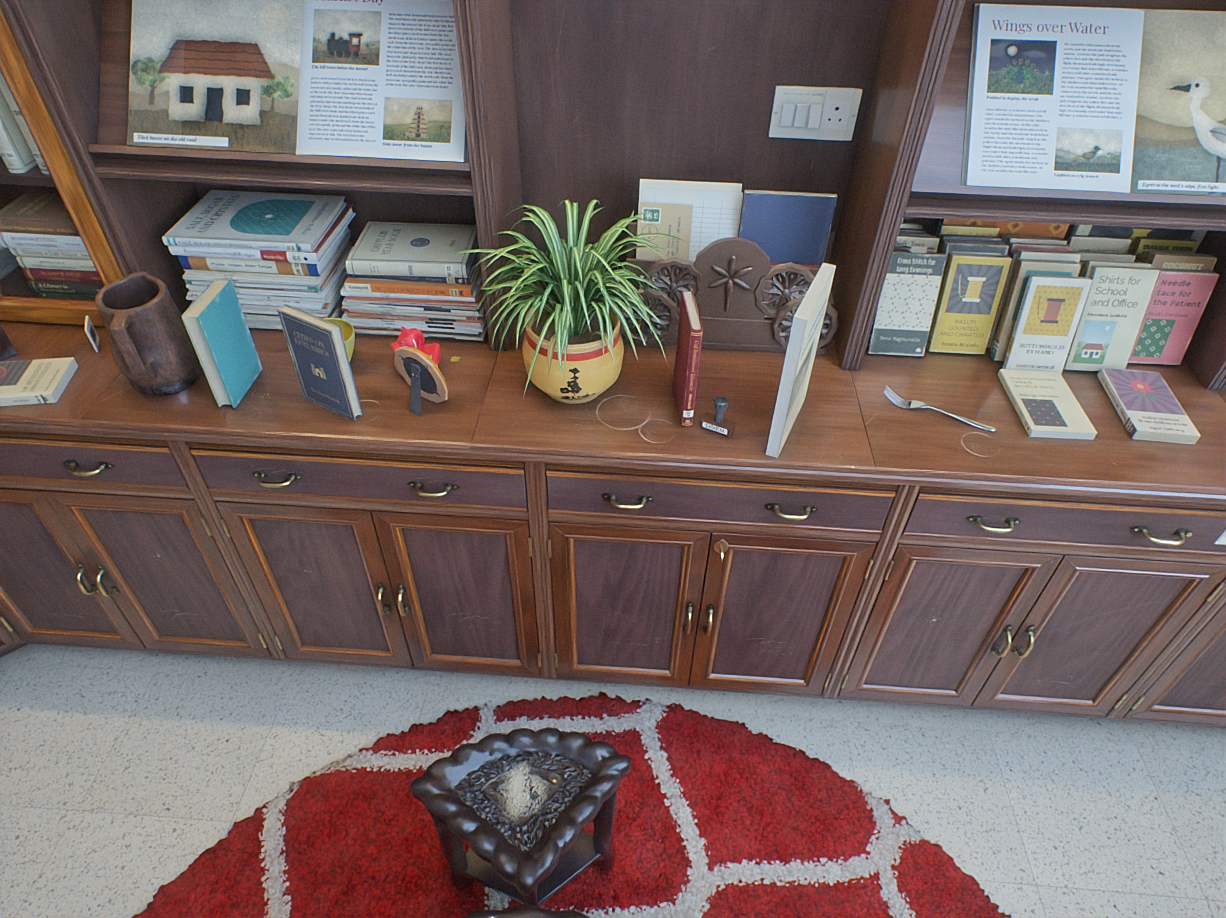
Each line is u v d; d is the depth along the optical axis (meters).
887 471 1.284
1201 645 1.588
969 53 1.259
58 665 1.935
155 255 1.484
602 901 1.556
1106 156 1.245
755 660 1.745
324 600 1.701
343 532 1.544
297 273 1.467
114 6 1.309
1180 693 1.719
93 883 1.574
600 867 1.604
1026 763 1.796
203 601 1.734
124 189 1.388
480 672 1.843
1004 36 1.246
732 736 1.819
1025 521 1.387
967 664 1.701
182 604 1.747
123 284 1.333
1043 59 1.244
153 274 1.481
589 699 1.883
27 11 1.159
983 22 1.247
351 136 1.286
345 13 1.282
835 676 1.751
